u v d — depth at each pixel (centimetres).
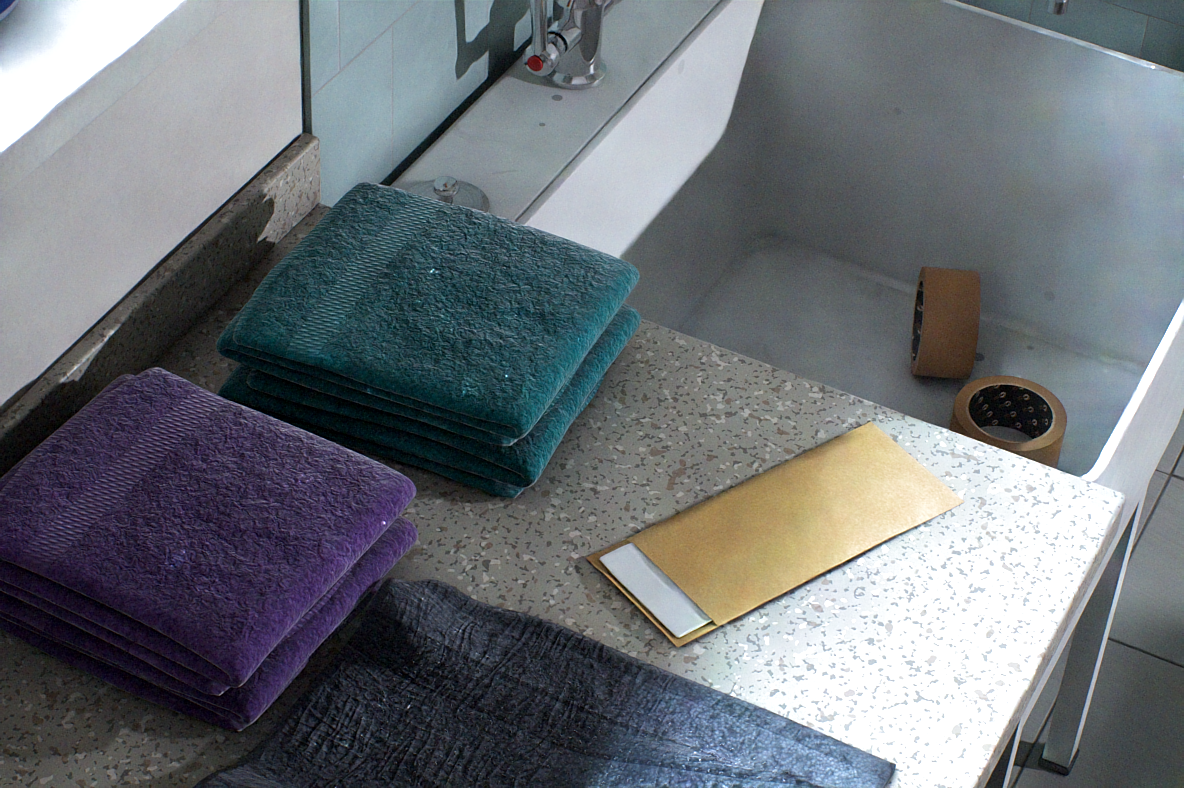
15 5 116.5
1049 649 155.2
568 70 205.4
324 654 150.9
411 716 146.9
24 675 148.2
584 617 154.4
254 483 150.5
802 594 156.9
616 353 169.5
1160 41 308.7
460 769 144.0
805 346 230.7
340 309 163.9
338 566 146.9
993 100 222.7
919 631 155.0
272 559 145.8
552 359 161.1
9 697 146.8
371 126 190.5
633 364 172.9
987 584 158.4
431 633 149.9
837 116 231.4
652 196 214.4
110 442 152.9
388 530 154.2
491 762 144.6
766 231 241.7
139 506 148.8
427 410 159.6
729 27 219.2
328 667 149.2
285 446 153.6
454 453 161.7
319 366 160.7
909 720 149.3
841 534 160.6
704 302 234.2
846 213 236.8
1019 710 152.1
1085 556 160.8
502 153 198.6
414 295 164.9
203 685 142.2
